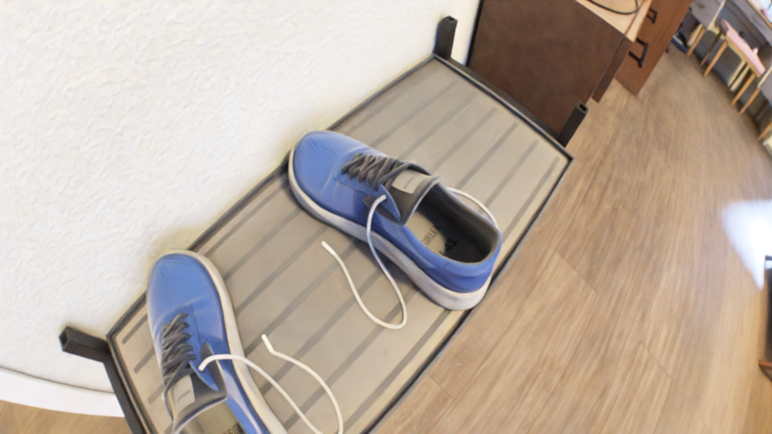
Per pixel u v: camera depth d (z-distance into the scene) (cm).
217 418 26.8
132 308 33.2
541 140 46.1
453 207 32.4
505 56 58.1
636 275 71.5
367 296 35.5
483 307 68.7
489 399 60.3
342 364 32.3
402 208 29.4
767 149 111.6
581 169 86.3
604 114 98.7
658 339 63.4
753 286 67.6
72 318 26.4
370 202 31.9
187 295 29.5
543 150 45.2
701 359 59.3
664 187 85.3
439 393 61.1
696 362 59.2
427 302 35.3
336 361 32.5
